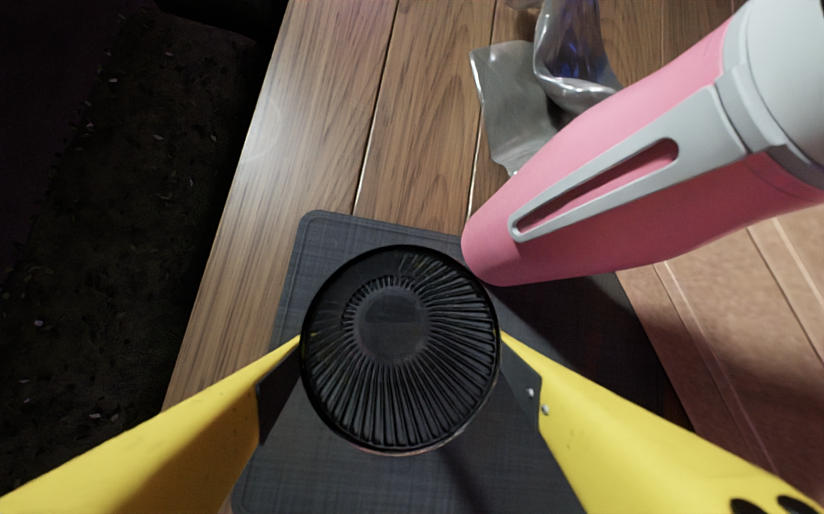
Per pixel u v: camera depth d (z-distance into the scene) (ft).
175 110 2.047
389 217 0.824
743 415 0.688
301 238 0.765
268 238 0.766
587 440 0.216
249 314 0.728
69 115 3.939
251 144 0.802
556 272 0.498
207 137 2.091
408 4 0.957
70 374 1.688
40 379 1.656
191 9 2.480
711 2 1.172
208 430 0.209
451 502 0.709
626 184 0.300
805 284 0.519
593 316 0.848
